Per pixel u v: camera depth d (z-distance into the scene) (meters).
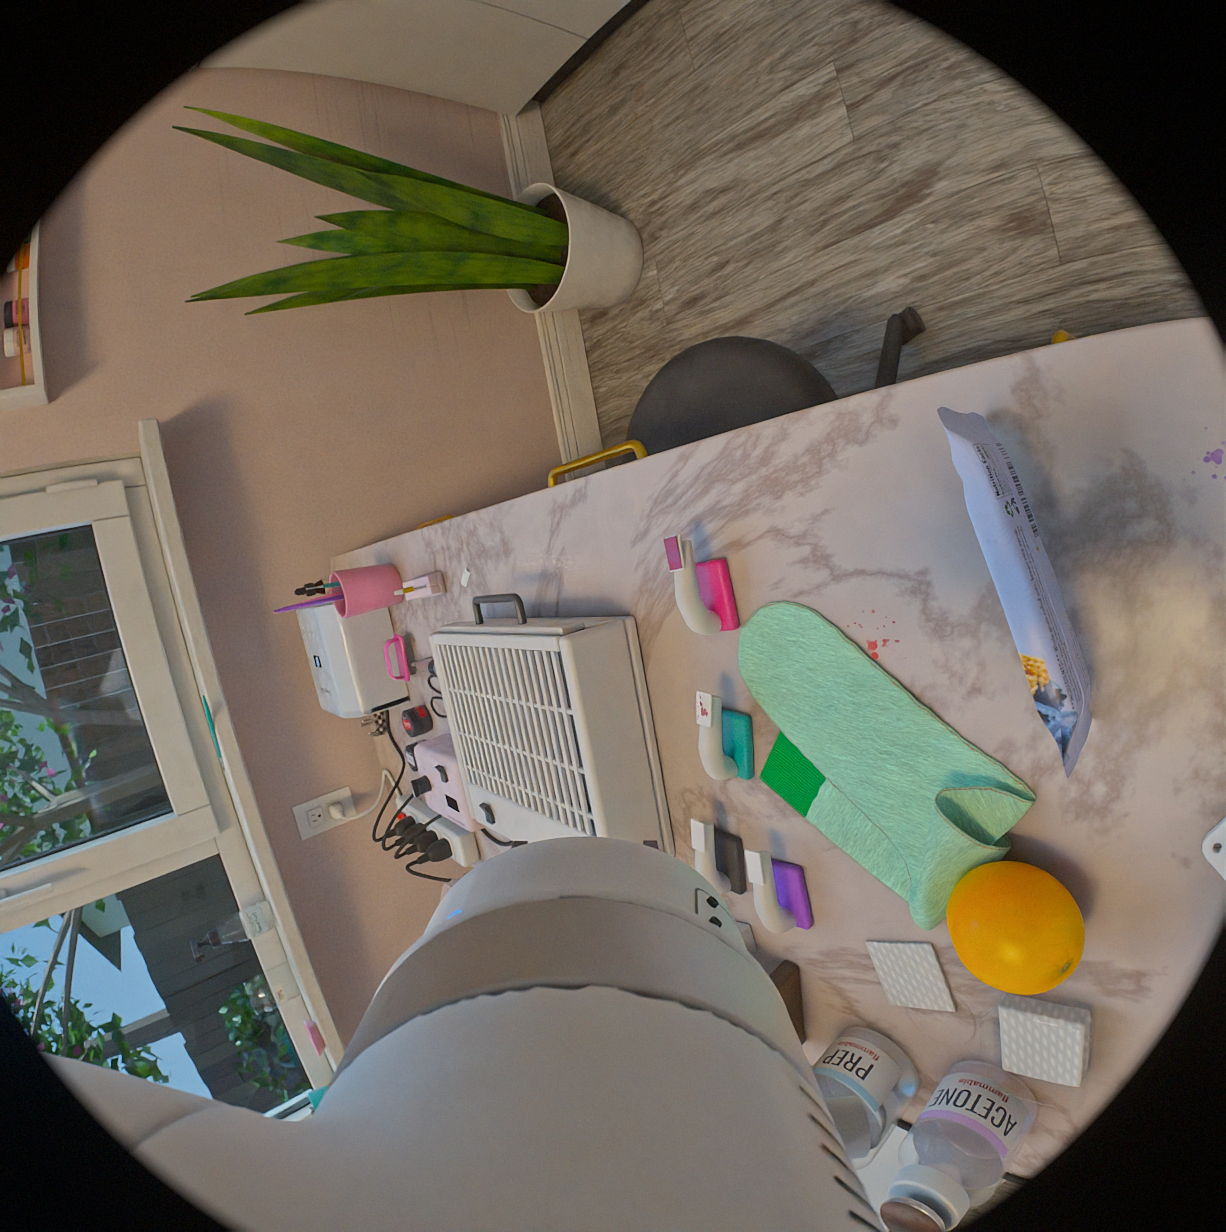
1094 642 0.256
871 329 0.986
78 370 0.869
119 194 0.873
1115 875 0.266
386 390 1.213
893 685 0.337
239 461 1.042
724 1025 0.069
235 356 1.029
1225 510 0.202
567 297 1.246
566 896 0.091
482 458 1.358
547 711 0.499
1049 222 0.737
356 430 1.177
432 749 0.793
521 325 1.416
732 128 1.062
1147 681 0.241
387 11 0.926
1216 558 0.209
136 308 0.918
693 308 1.250
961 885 0.293
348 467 1.169
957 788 0.307
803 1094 0.066
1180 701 0.232
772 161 1.026
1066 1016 0.283
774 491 0.369
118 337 0.905
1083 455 0.242
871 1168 0.687
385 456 1.216
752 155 1.051
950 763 0.322
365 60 1.054
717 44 1.023
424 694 0.905
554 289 1.279
